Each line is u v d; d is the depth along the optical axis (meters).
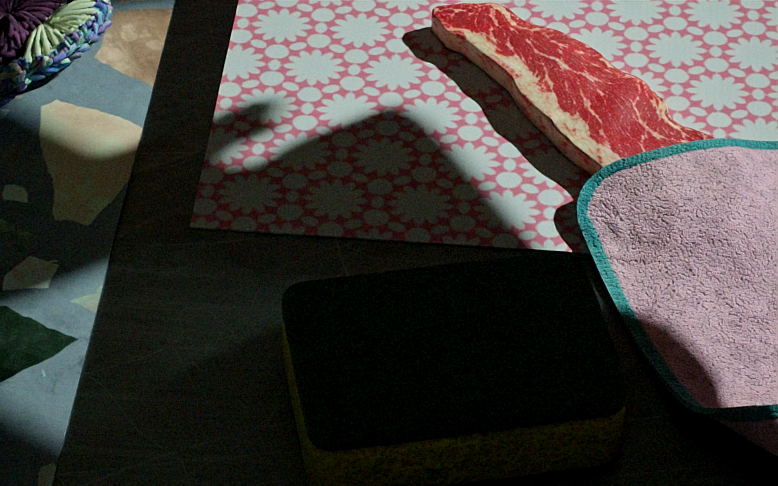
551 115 0.732
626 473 0.631
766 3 0.794
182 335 0.670
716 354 0.663
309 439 0.606
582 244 0.700
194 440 0.639
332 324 0.630
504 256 0.697
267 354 0.664
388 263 0.694
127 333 0.670
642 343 0.666
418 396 0.610
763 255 0.691
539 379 0.615
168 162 0.729
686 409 0.649
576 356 0.622
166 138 0.738
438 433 0.606
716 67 0.767
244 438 0.639
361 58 0.769
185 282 0.687
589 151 0.720
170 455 0.634
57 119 0.743
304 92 0.755
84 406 0.648
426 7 0.791
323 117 0.745
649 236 0.694
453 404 0.608
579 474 0.630
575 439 0.619
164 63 0.767
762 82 0.761
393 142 0.736
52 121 0.742
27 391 0.651
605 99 0.737
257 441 0.638
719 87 0.759
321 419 0.603
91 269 0.689
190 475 0.629
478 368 0.618
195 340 0.668
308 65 0.766
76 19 0.768
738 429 0.630
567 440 0.618
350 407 0.607
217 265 0.693
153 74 0.761
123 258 0.695
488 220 0.708
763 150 0.724
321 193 0.717
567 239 0.701
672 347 0.665
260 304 0.680
